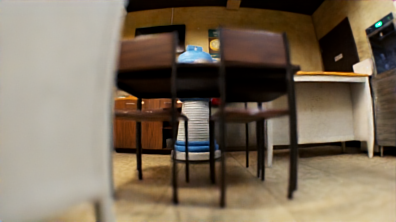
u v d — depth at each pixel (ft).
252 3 9.824
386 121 3.942
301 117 5.868
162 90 4.643
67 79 1.016
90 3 1.145
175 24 10.147
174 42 2.718
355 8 6.089
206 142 6.206
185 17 10.197
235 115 2.615
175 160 2.588
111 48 1.461
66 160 0.981
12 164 0.584
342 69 7.935
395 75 3.461
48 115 0.864
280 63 2.621
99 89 1.348
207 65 2.941
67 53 0.998
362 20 5.840
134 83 3.848
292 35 10.055
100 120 1.337
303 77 5.059
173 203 2.545
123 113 2.836
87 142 1.198
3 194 0.483
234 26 10.110
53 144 0.889
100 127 1.333
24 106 0.693
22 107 0.679
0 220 0.420
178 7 10.288
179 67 2.949
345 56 7.561
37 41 0.743
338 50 8.073
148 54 2.739
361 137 4.927
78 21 1.057
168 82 3.876
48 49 0.835
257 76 3.078
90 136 1.235
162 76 3.062
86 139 1.190
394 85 3.557
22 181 0.628
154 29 9.793
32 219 0.616
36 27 0.716
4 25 0.493
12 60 0.585
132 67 2.733
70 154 1.022
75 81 1.091
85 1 1.087
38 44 0.754
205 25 10.123
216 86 4.309
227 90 3.984
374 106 4.477
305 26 10.139
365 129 4.727
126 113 2.833
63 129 0.980
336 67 8.437
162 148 8.111
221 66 2.550
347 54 7.381
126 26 10.184
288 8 9.916
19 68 0.645
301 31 10.093
